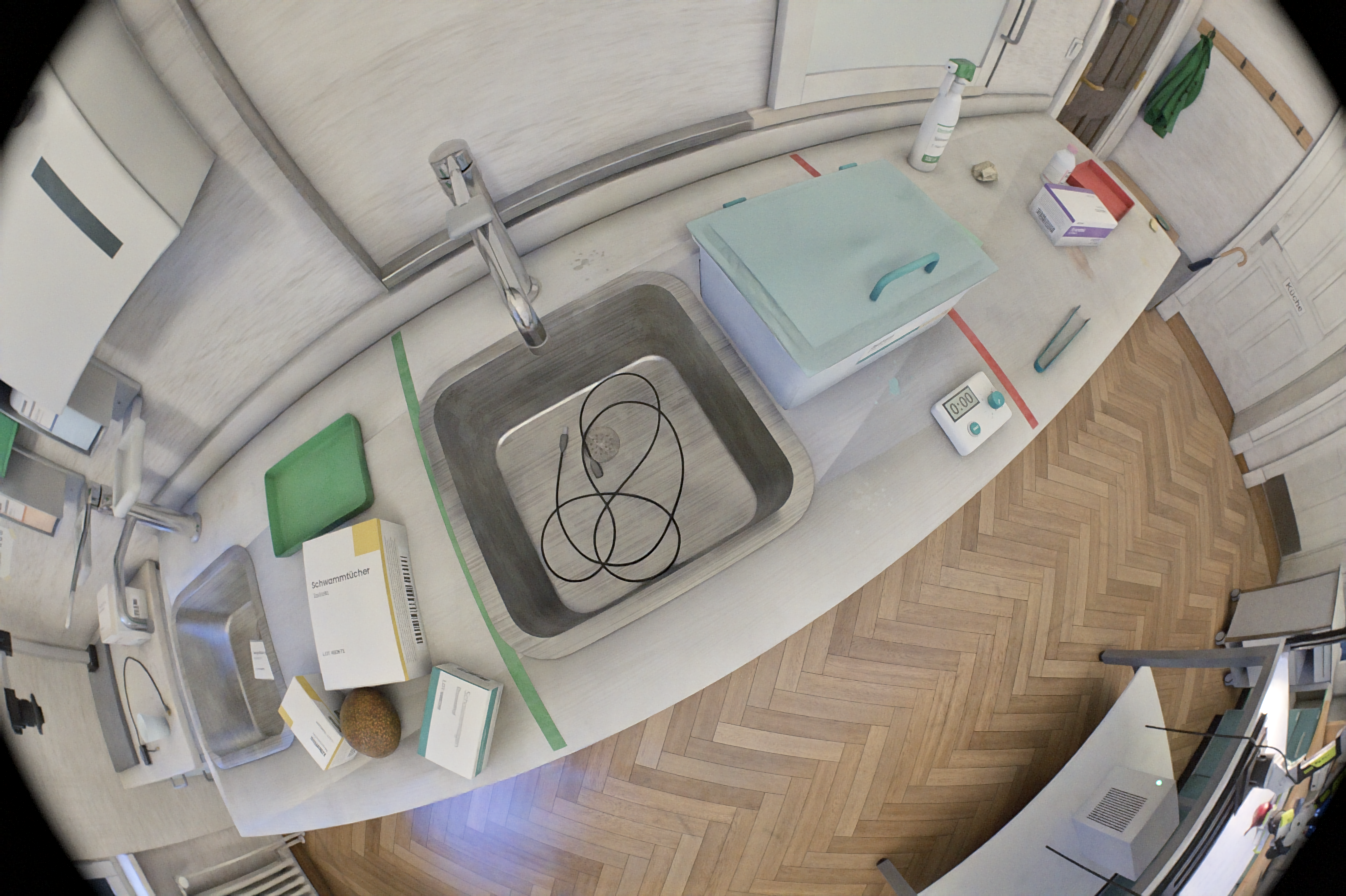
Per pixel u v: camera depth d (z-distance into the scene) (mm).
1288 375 858
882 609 1245
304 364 489
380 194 393
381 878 881
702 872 971
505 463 665
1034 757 1011
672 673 411
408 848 954
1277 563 1022
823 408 500
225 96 169
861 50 496
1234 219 836
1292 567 857
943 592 1250
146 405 319
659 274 567
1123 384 1486
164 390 335
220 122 186
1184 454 1352
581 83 412
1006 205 633
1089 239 587
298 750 357
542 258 586
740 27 418
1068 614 1181
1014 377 511
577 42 359
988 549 1286
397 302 521
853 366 472
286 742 358
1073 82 714
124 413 281
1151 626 1107
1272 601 692
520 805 1053
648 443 671
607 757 1118
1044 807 764
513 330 546
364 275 470
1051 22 486
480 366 529
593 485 645
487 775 370
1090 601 1186
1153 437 1391
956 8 433
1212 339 1453
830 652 1210
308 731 322
